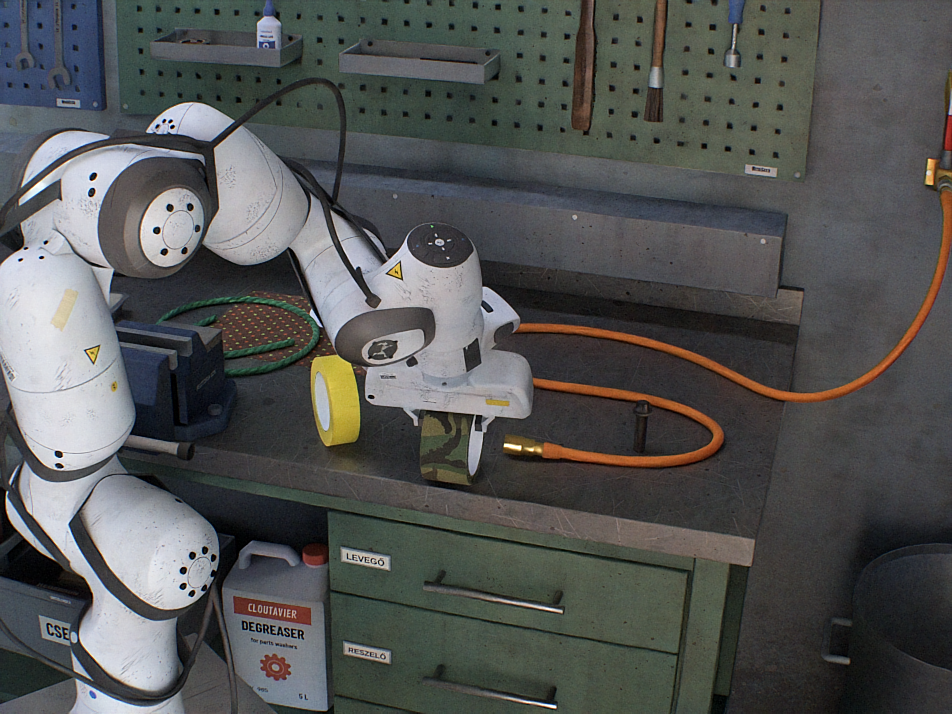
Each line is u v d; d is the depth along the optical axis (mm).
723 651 2476
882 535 2392
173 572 1264
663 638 1817
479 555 1847
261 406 1964
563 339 2196
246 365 2084
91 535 1288
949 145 2031
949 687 1997
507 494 1761
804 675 2549
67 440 1228
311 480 1823
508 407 1683
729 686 2502
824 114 2139
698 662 1813
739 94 2146
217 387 1936
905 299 2217
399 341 1513
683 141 2223
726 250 2149
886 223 2178
